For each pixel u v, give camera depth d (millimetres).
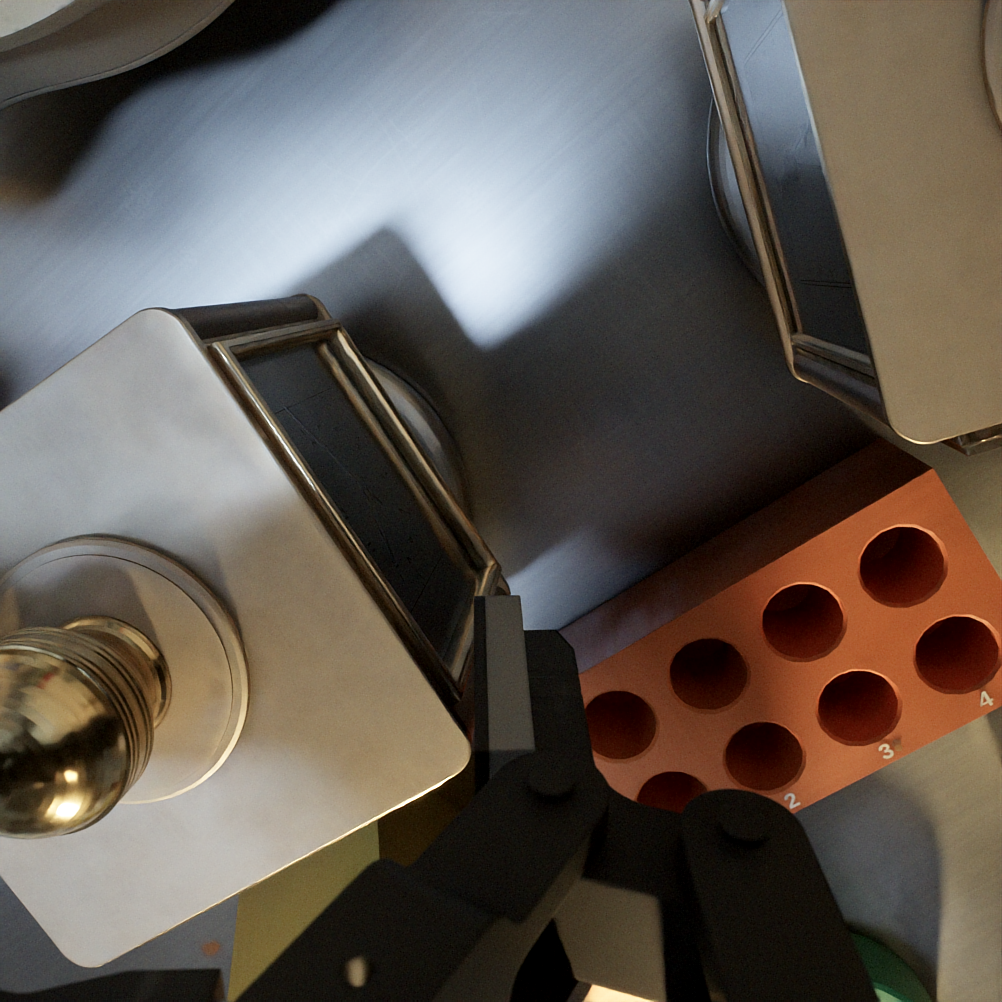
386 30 204
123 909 152
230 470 132
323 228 215
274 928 226
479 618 128
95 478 135
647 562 226
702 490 221
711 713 197
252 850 147
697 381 215
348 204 213
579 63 201
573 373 217
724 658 216
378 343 220
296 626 137
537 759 100
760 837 88
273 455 131
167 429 132
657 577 222
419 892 77
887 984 227
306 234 216
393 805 142
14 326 228
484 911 76
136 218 219
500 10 200
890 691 198
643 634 196
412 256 214
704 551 218
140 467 134
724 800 94
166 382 130
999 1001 245
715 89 175
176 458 133
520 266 213
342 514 137
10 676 113
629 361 215
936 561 189
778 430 215
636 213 207
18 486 136
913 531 203
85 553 135
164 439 132
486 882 85
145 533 136
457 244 213
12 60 150
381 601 138
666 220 207
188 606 134
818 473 217
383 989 69
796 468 217
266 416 133
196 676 137
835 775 198
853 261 118
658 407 217
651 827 98
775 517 210
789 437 216
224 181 215
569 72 202
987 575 185
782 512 210
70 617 136
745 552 202
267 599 136
